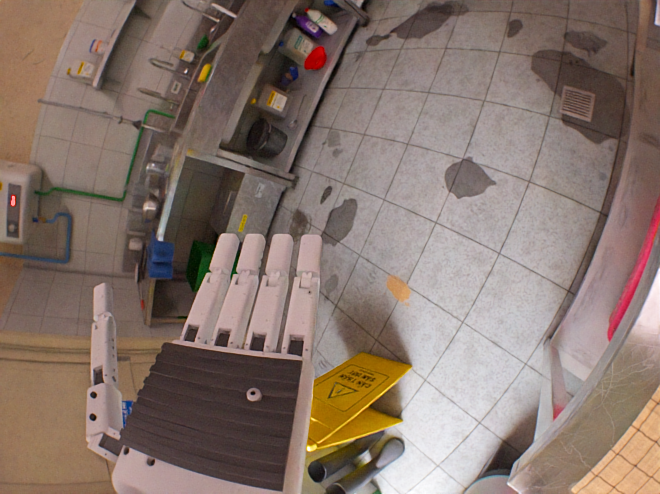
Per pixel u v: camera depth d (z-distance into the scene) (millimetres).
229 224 1696
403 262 1189
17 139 925
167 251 1393
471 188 998
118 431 89
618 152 573
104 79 1188
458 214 1031
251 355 117
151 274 1380
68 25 818
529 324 787
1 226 850
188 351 115
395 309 1188
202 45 1403
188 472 72
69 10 760
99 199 1523
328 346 1437
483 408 843
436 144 1122
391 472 1048
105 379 108
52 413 713
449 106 1081
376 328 1244
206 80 1129
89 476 593
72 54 947
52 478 464
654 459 77
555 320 721
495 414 804
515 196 869
